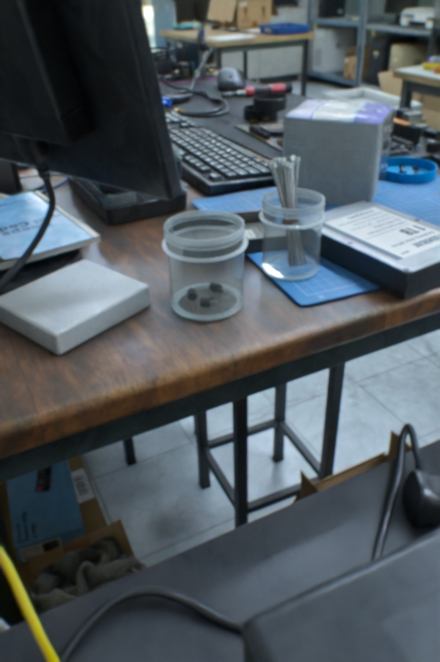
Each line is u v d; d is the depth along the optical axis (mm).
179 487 1557
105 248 612
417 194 714
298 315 486
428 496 430
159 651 372
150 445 1695
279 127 968
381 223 575
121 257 592
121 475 1599
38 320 451
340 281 529
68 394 405
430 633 197
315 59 6311
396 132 909
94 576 846
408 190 727
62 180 809
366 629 199
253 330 469
